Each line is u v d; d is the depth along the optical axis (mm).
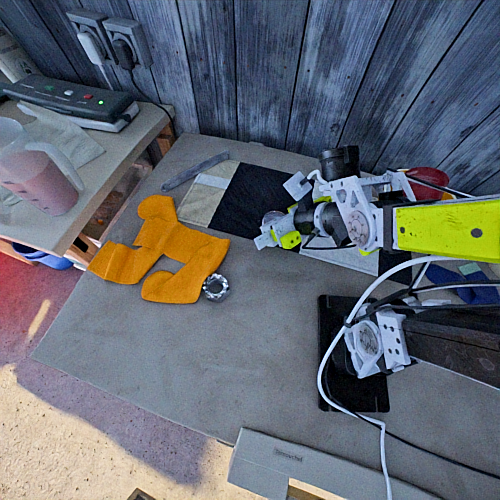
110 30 508
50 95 588
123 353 385
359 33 421
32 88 600
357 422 344
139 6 488
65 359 374
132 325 409
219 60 537
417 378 376
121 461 940
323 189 319
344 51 450
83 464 933
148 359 383
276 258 481
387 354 232
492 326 140
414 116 513
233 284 453
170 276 452
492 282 172
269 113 634
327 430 339
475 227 125
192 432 1004
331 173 307
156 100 689
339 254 487
